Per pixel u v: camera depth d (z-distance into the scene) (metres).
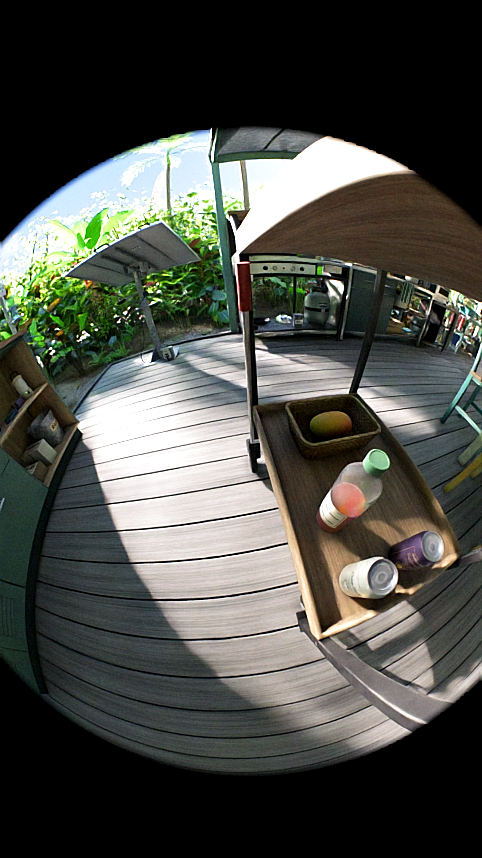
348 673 0.096
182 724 0.182
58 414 0.964
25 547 0.455
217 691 0.299
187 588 0.539
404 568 0.242
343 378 1.299
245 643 0.416
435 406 1.063
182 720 0.197
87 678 0.226
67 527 0.672
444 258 0.053
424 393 1.172
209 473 0.843
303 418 0.545
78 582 0.508
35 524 0.565
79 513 0.726
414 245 0.062
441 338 1.953
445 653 0.205
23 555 0.425
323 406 0.527
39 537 0.589
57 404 0.907
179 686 0.301
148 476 0.854
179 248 1.041
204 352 1.798
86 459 0.965
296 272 1.242
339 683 0.281
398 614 0.392
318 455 0.452
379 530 0.337
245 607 0.495
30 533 0.515
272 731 0.174
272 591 0.524
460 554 0.225
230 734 0.166
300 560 0.294
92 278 1.033
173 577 0.563
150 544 0.642
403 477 0.409
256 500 0.745
